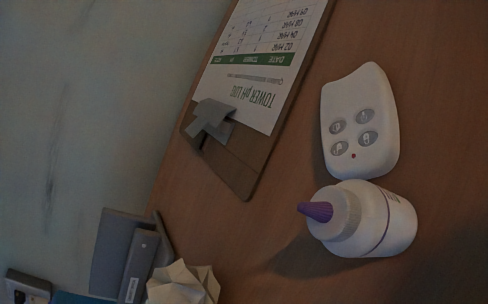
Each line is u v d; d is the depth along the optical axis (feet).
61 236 1.373
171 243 0.978
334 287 0.375
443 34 0.309
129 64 1.318
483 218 0.214
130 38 1.274
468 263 0.213
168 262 0.887
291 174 0.548
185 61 1.454
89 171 1.375
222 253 0.670
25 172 1.178
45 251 1.334
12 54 0.960
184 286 0.540
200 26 1.425
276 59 0.702
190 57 1.460
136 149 1.474
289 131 0.593
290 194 0.533
